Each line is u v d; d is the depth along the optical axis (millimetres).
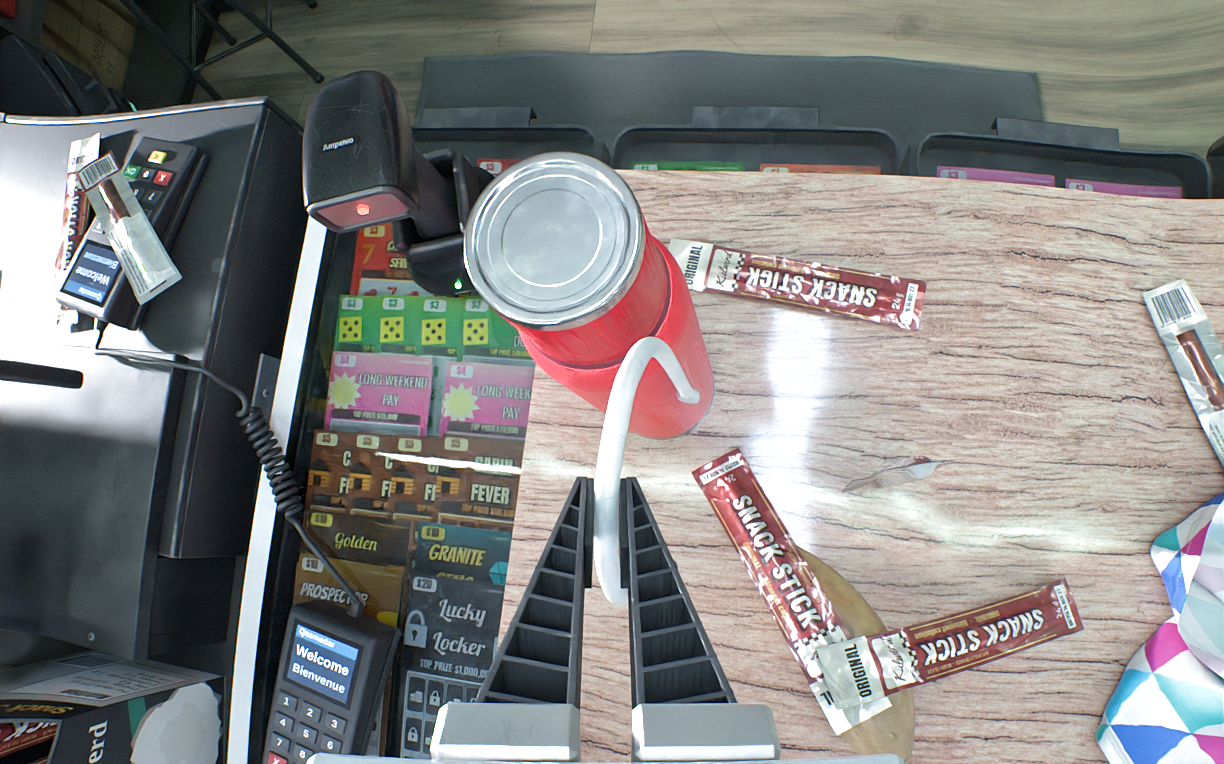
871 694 450
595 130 1729
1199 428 489
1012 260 538
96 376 596
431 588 615
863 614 477
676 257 584
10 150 695
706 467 533
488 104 1799
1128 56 1510
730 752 120
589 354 301
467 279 603
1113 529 491
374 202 455
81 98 1440
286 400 639
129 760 536
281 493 602
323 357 684
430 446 642
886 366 544
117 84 1950
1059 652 484
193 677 639
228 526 639
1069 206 535
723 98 1677
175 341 605
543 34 1812
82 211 650
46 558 577
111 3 1922
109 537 566
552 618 162
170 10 1989
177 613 601
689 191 599
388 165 438
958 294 542
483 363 655
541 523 576
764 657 526
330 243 688
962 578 508
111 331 623
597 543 210
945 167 598
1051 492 505
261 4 2038
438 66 1846
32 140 692
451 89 1825
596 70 1752
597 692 545
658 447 567
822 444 543
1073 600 484
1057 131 573
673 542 553
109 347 621
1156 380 501
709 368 491
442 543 625
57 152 682
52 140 686
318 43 1957
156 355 585
